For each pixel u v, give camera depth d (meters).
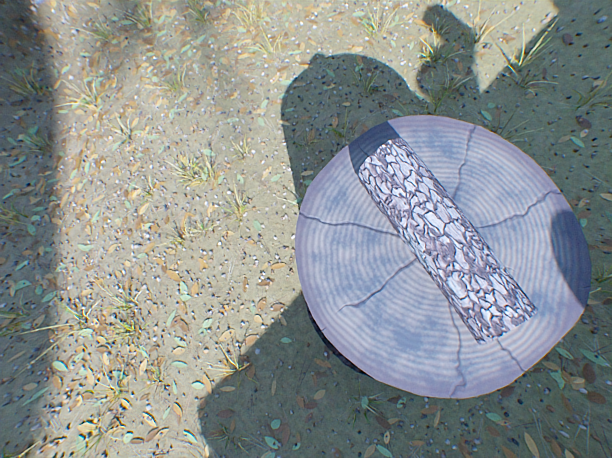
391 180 0.497
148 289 1.048
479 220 0.540
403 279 0.527
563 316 0.483
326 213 0.574
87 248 1.115
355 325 0.515
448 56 1.146
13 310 1.080
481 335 0.444
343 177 0.590
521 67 1.106
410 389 0.480
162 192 1.139
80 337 1.021
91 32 1.418
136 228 1.114
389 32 1.234
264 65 1.250
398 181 0.493
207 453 0.887
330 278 0.541
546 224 0.525
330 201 0.580
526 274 0.506
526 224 0.529
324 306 0.529
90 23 1.430
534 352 0.474
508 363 0.473
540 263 0.509
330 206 0.577
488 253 0.449
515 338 0.482
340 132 1.088
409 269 0.530
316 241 0.562
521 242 0.522
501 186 0.552
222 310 1.001
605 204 0.959
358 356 0.502
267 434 0.886
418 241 0.481
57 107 1.319
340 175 0.592
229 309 0.998
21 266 1.124
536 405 0.835
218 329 0.980
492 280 0.432
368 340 0.507
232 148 1.160
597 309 0.883
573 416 0.825
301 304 0.978
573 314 0.482
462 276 0.448
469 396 0.467
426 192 0.477
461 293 0.451
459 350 0.487
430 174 0.499
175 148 1.187
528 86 1.070
